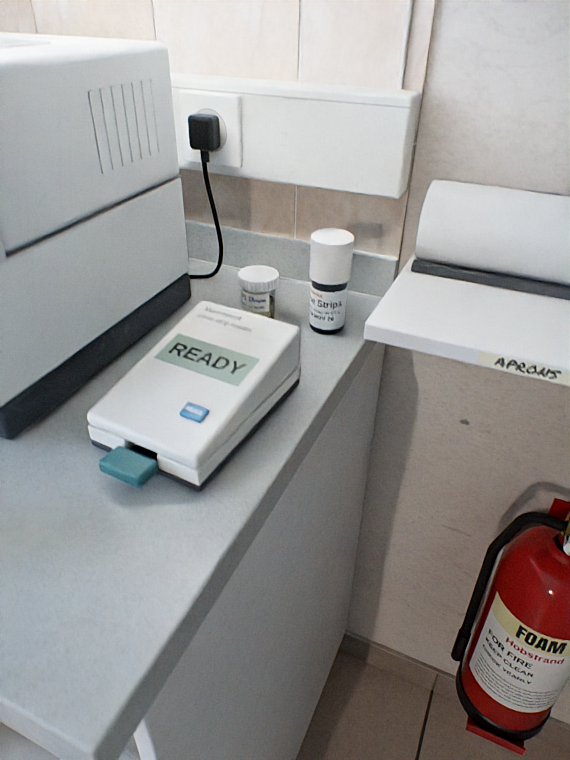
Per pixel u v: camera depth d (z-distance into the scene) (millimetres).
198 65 708
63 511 445
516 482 845
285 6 631
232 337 541
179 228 674
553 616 724
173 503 453
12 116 423
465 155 640
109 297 580
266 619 574
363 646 1228
